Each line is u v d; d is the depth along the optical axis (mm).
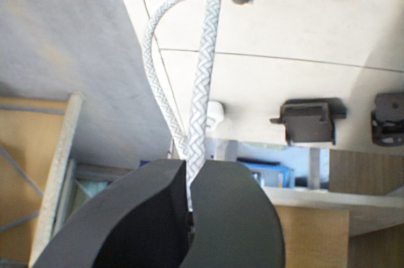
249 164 3558
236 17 314
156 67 419
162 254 126
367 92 403
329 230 681
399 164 967
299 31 319
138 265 113
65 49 2077
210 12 157
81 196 4972
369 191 1187
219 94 465
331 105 449
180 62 401
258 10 300
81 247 90
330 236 676
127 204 108
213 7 158
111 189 118
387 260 954
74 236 94
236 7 301
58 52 2120
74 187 5029
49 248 90
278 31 324
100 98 2725
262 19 311
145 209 111
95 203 109
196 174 127
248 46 354
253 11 302
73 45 2024
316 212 697
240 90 447
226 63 391
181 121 576
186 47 371
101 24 1798
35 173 2596
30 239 2375
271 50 355
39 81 2558
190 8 310
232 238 90
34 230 2403
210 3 159
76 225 98
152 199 114
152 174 129
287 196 644
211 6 158
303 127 475
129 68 2218
